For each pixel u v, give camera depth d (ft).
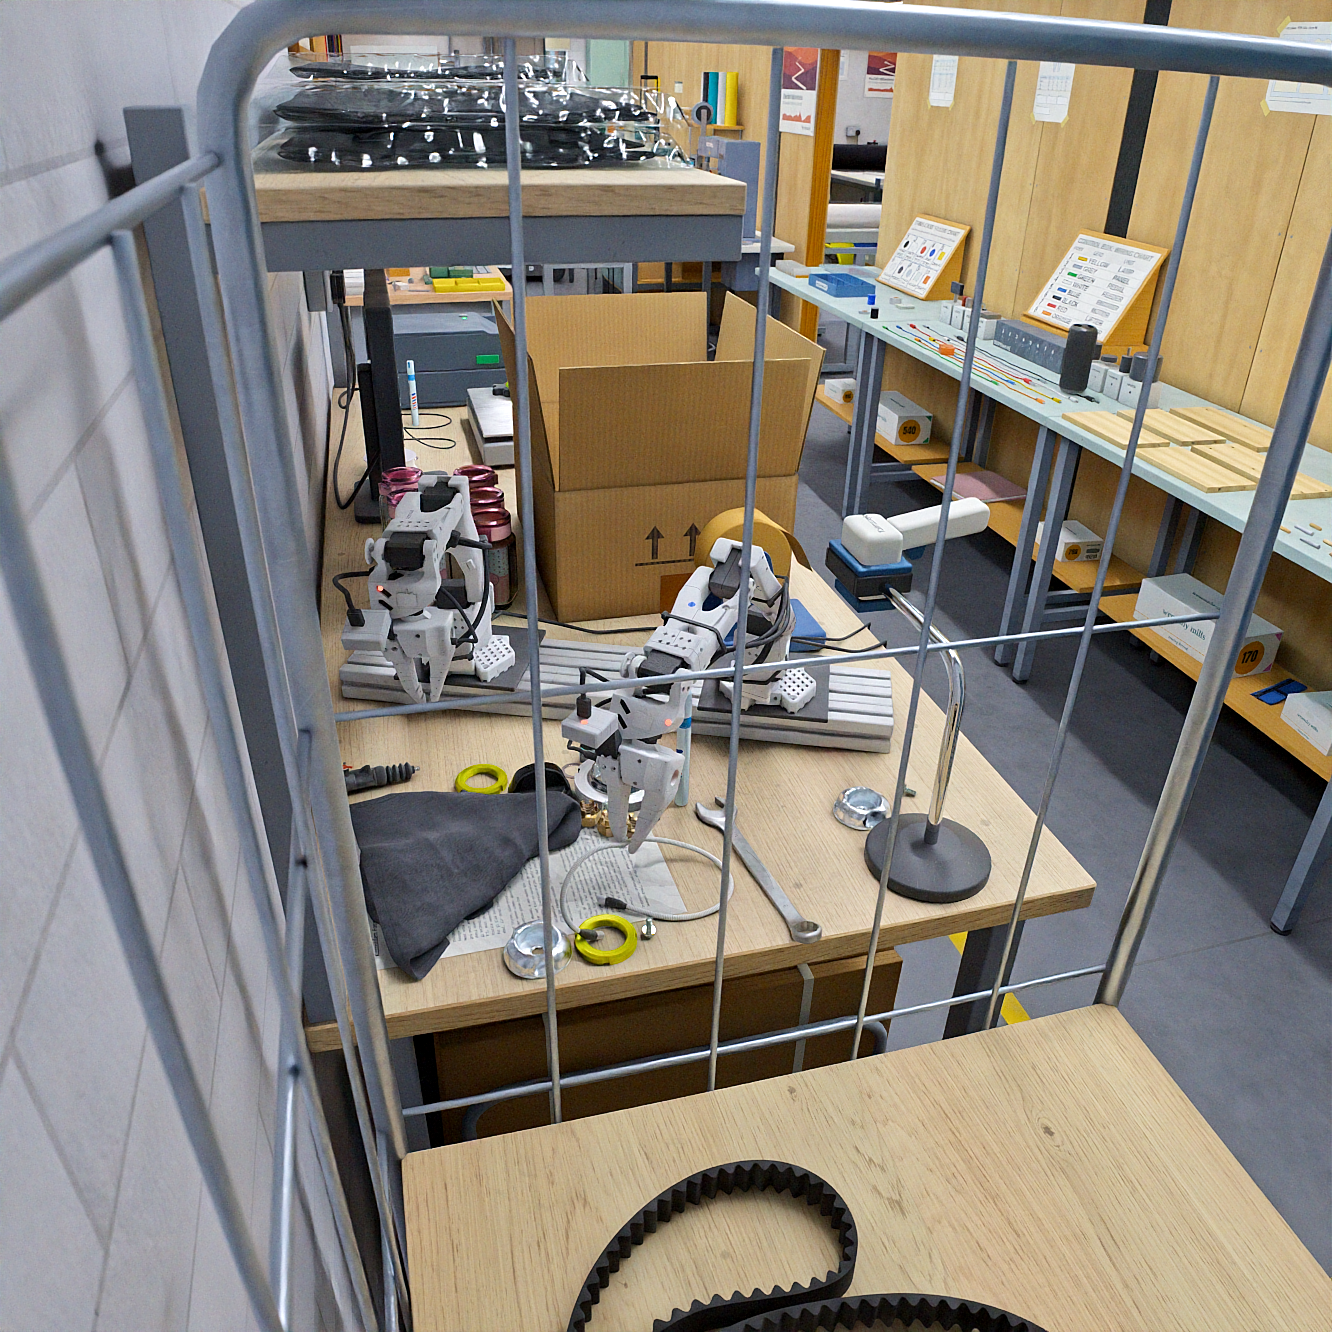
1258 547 2.335
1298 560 6.642
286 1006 1.218
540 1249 2.385
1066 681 10.316
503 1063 3.718
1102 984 3.068
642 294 5.541
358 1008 2.292
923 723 4.103
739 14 1.525
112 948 1.332
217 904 2.007
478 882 3.184
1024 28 1.641
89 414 1.498
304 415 5.475
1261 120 8.755
